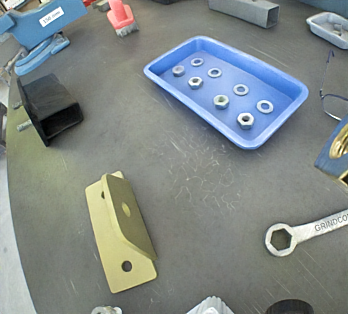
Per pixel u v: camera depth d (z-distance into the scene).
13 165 0.267
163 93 0.265
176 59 0.283
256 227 0.161
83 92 0.312
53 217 0.205
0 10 3.198
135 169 0.215
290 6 0.345
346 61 0.236
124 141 0.238
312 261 0.136
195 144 0.215
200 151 0.210
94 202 0.199
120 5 0.330
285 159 0.186
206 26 0.342
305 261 0.137
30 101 0.246
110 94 0.290
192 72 0.272
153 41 0.348
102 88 0.304
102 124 0.261
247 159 0.195
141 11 0.455
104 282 0.161
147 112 0.253
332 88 0.216
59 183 0.228
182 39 0.331
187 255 0.162
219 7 0.355
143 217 0.187
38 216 0.210
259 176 0.183
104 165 0.226
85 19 0.544
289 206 0.163
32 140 0.284
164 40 0.341
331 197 0.157
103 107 0.278
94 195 0.203
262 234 0.157
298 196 0.166
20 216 0.215
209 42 0.272
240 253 0.154
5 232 1.249
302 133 0.195
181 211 0.183
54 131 0.252
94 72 0.337
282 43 0.278
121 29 0.383
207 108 0.233
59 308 0.151
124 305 0.147
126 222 0.142
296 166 0.180
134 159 0.222
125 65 0.323
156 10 0.436
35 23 0.391
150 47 0.338
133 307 0.145
